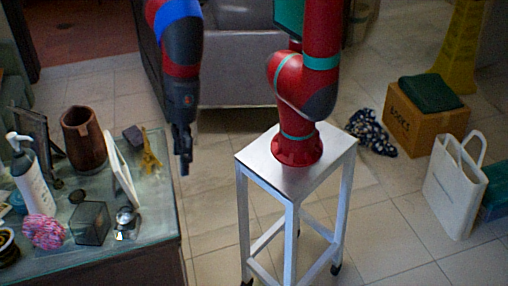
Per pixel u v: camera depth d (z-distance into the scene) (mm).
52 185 1308
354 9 3807
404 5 4381
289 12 1232
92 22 4378
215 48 2301
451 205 2029
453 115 2403
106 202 1241
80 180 1320
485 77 3211
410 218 2170
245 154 1476
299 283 1663
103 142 1312
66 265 1075
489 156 2512
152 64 3007
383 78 3265
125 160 1386
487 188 2135
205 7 2668
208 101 2493
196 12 802
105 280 1127
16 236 1155
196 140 2685
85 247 1115
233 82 2411
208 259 2024
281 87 1179
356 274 1927
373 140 2537
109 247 1112
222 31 2276
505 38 3260
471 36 2872
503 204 2072
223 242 2097
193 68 835
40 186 1123
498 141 2617
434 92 2534
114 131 2875
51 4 4841
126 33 4131
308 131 1384
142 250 1112
